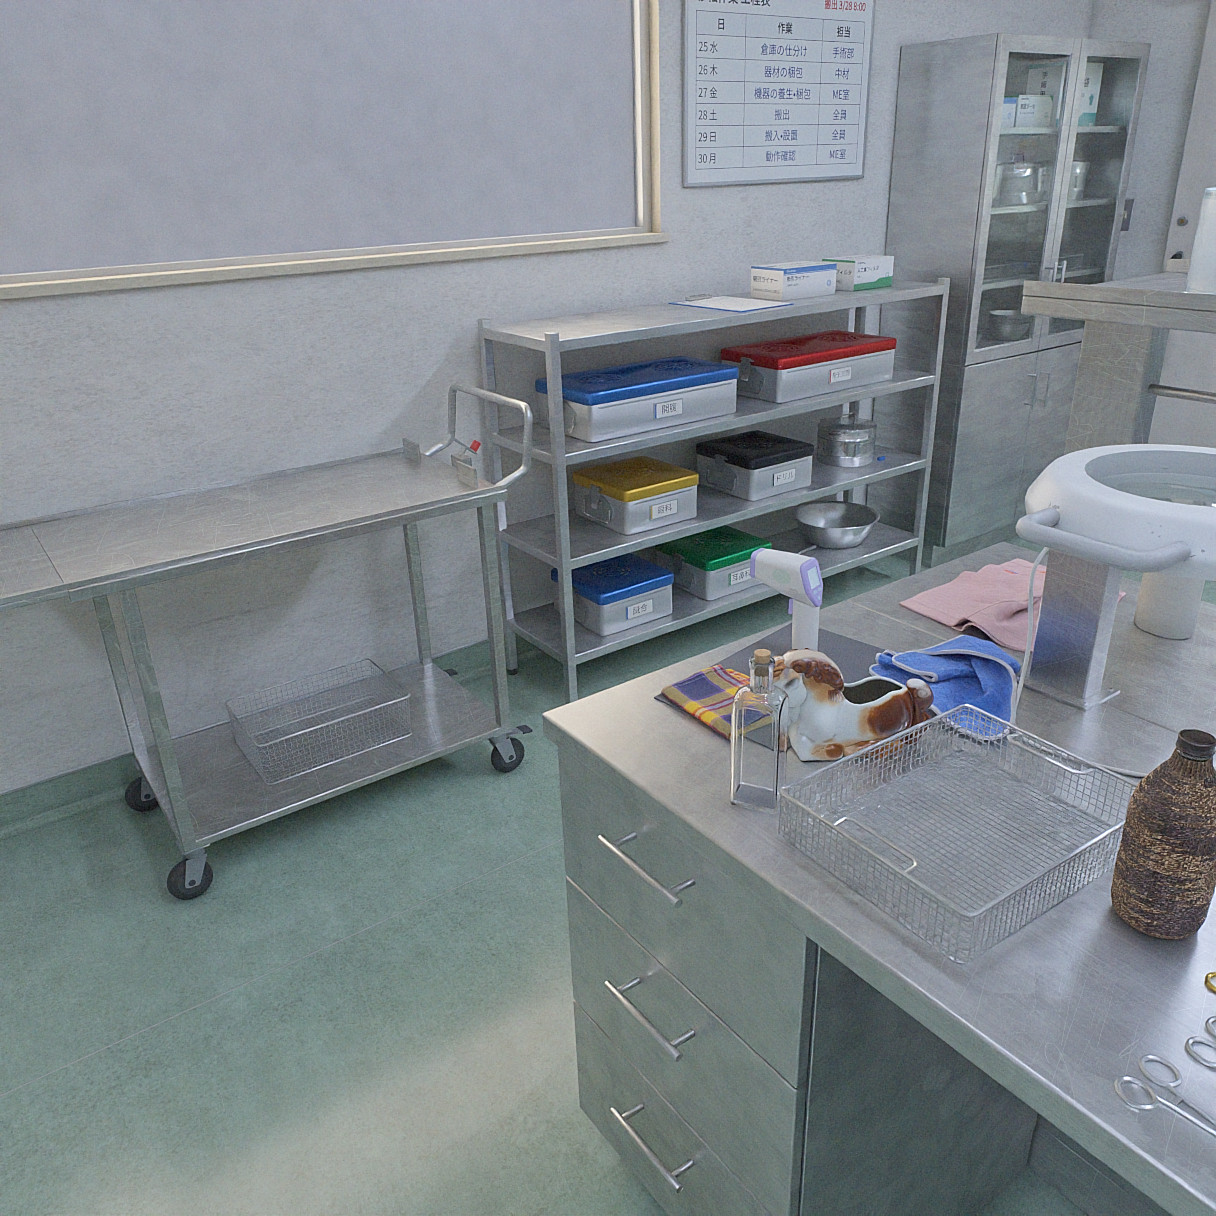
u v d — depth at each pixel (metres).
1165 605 1.423
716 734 1.238
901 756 1.179
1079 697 1.281
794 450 3.233
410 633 3.047
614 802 1.243
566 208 2.995
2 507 2.299
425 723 2.650
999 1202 1.556
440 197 2.758
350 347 2.659
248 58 2.378
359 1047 1.873
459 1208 1.575
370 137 2.598
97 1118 1.749
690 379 2.883
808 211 3.451
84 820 2.570
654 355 3.258
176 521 2.243
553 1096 1.760
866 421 3.548
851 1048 1.119
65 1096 1.793
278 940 2.142
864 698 1.213
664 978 1.257
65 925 2.207
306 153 2.520
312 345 2.598
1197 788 0.838
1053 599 1.275
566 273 2.971
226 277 2.405
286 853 2.417
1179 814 0.841
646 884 1.231
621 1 2.889
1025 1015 0.819
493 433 2.899
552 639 3.005
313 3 2.422
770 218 3.362
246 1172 1.644
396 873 2.335
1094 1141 0.735
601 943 1.381
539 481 3.149
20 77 2.137
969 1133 1.408
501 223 2.888
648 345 3.231
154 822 2.552
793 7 3.133
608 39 2.903
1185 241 3.879
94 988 2.032
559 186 2.959
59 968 2.087
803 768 1.162
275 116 2.451
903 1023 1.176
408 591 2.996
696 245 3.218
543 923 2.164
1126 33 3.915
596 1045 1.488
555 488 2.686
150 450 2.448
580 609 3.060
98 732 2.589
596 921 1.376
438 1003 1.965
